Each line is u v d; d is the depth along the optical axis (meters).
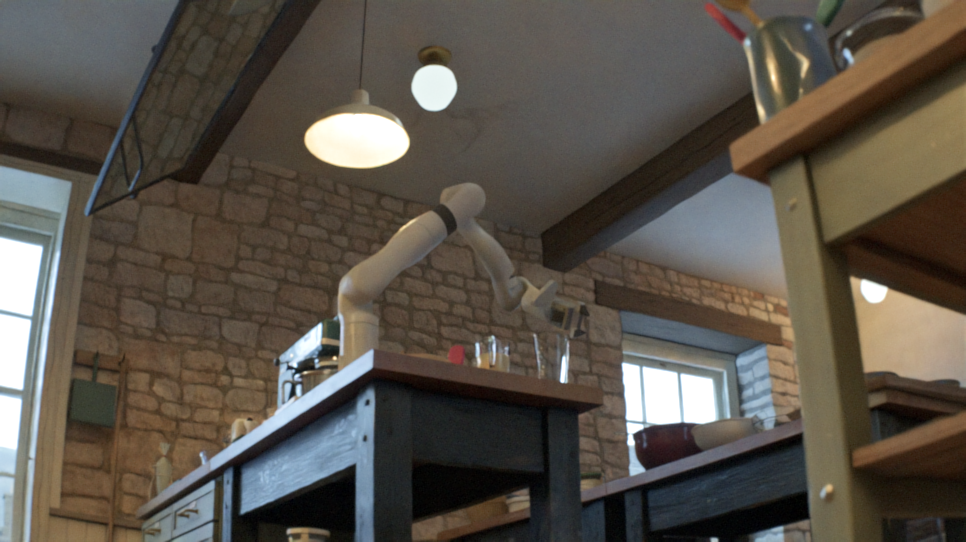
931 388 2.414
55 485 3.952
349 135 3.751
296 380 2.791
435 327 5.424
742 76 4.515
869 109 1.016
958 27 0.874
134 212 4.702
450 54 4.345
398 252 2.459
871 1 3.927
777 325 7.000
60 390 4.120
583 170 5.360
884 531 2.272
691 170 4.932
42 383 4.075
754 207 5.775
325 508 2.934
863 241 1.077
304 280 5.098
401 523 1.928
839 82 1.019
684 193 5.135
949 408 2.496
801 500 3.115
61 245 4.347
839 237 1.042
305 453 2.338
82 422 4.091
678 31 4.203
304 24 3.797
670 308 6.445
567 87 4.620
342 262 5.258
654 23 4.153
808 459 1.001
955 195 0.983
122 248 4.603
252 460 2.696
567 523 2.137
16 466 4.244
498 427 2.155
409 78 4.531
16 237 4.686
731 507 2.809
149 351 4.499
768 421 6.669
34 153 4.488
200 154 4.658
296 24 3.769
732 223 5.973
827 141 1.078
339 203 5.370
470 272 5.682
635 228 5.513
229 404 4.632
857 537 0.925
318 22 4.110
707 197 5.657
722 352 7.037
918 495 1.034
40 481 3.919
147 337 4.524
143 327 4.528
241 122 4.824
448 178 5.421
